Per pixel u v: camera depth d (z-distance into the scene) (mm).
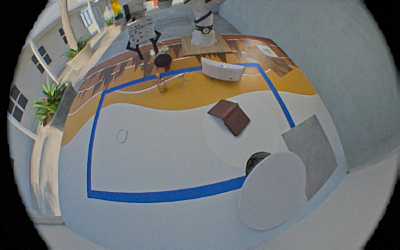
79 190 284
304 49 1006
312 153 387
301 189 262
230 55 653
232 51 655
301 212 284
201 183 353
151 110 469
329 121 466
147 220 286
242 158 390
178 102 487
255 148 405
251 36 830
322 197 294
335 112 797
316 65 916
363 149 409
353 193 152
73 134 404
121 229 252
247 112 471
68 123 434
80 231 178
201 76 558
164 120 449
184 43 697
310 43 863
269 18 1351
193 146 407
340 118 734
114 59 689
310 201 298
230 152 399
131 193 323
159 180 352
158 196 328
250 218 253
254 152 399
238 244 255
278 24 1237
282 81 572
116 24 243
